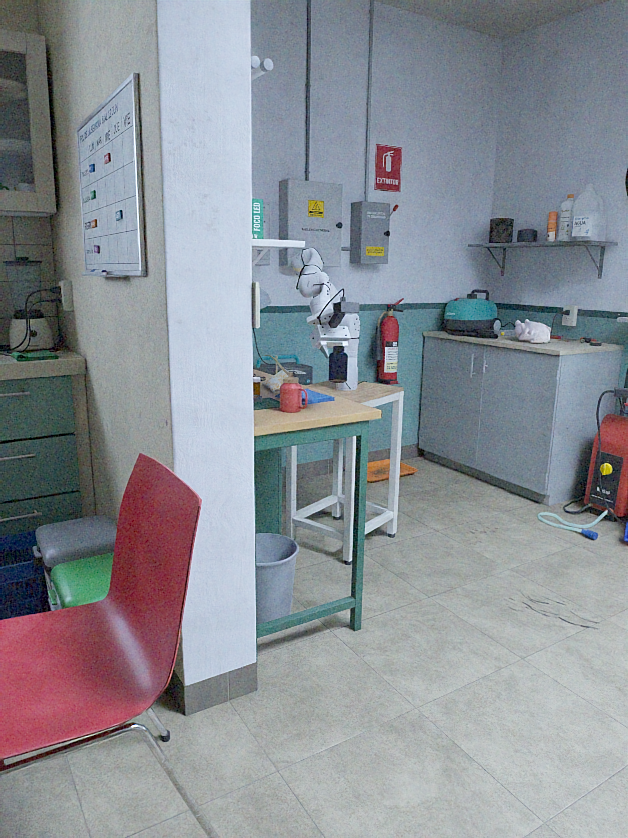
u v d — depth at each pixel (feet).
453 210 12.742
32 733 3.407
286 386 6.264
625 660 6.518
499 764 5.115
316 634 6.978
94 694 3.816
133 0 4.634
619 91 10.509
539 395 10.613
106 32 5.364
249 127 4.770
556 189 11.851
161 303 4.841
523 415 10.965
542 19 11.360
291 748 5.279
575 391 10.581
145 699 3.686
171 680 5.928
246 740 5.364
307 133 10.589
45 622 4.467
